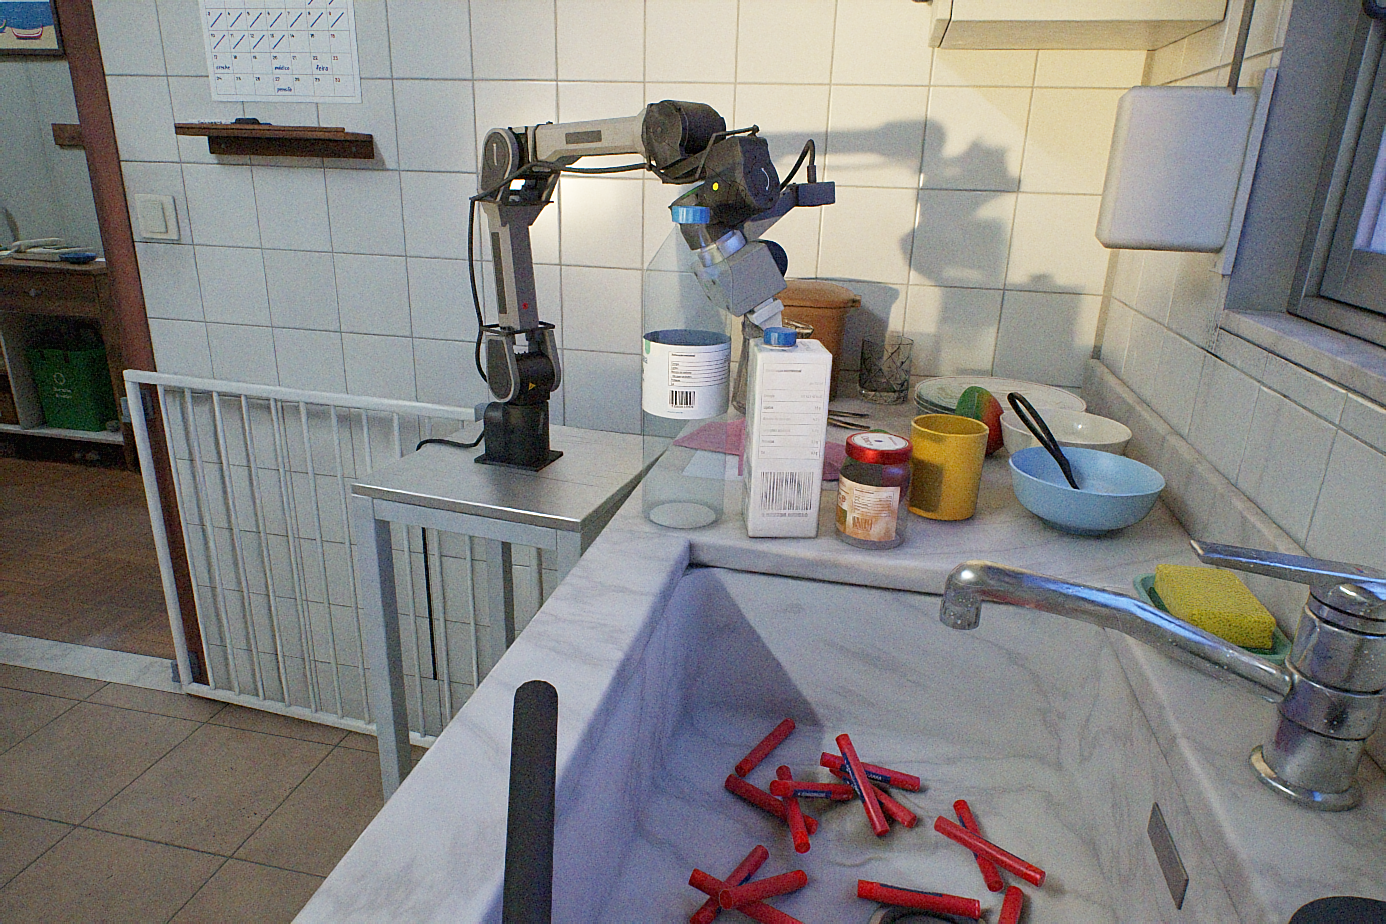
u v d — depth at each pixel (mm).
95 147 1644
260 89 1543
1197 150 871
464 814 486
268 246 1639
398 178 1543
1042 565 815
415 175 1534
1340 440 663
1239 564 492
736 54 1363
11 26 3250
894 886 669
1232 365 878
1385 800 519
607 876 654
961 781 808
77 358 3360
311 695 1875
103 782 1761
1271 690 510
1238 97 851
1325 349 707
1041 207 1338
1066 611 523
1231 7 972
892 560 817
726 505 934
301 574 1867
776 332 811
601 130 951
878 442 830
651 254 1489
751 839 731
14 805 1693
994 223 1359
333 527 1810
